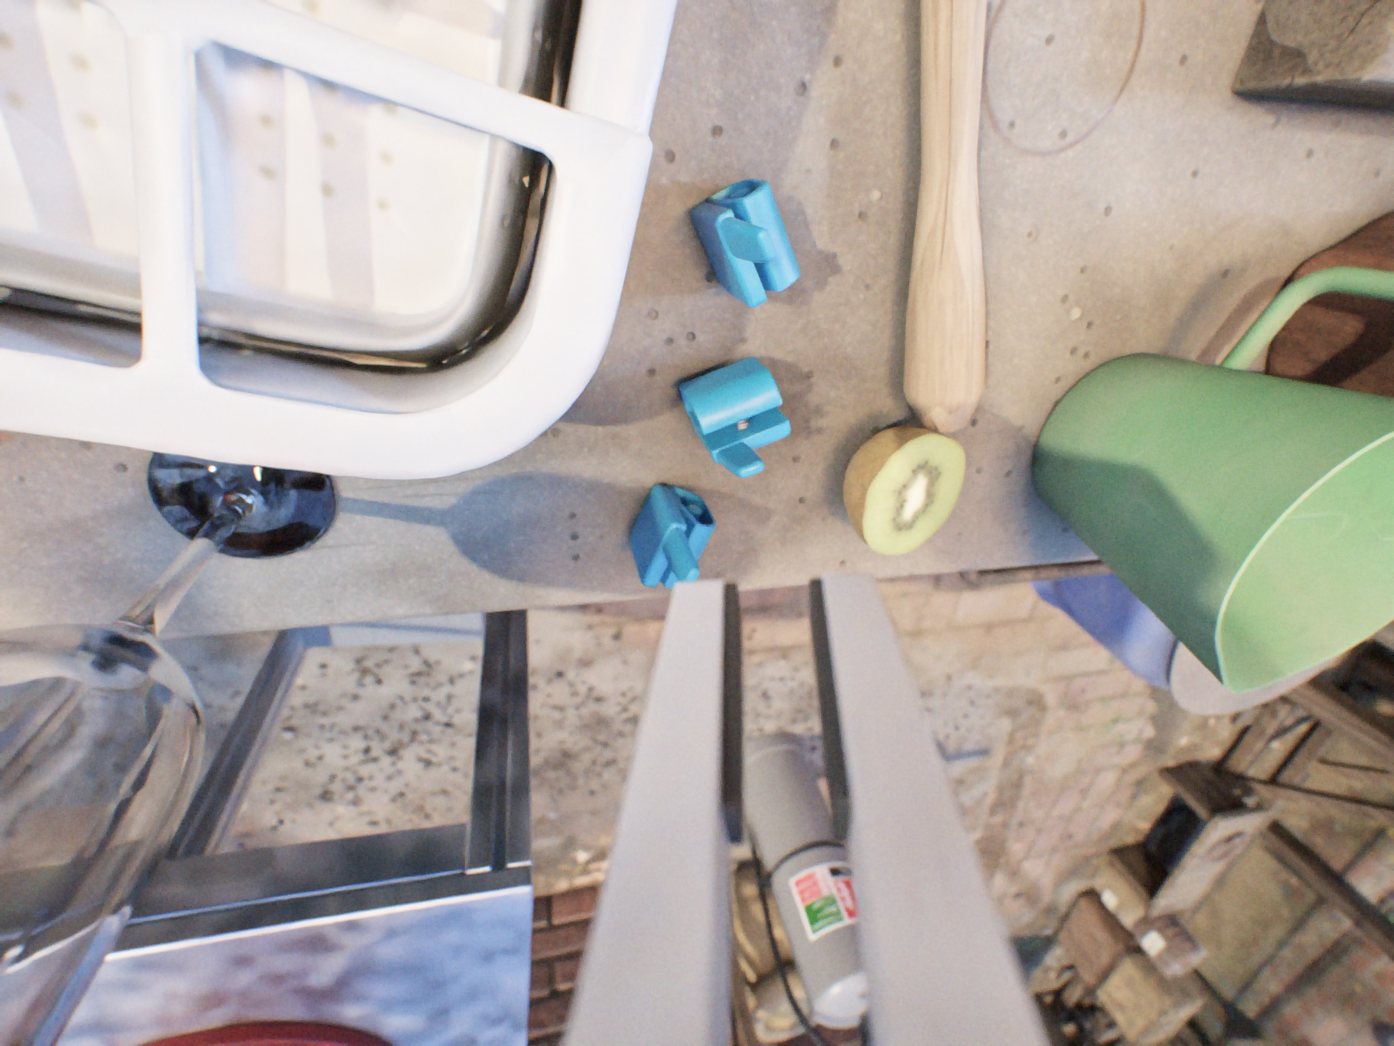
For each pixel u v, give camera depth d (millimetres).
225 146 155
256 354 173
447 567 274
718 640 82
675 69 206
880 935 54
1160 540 250
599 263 158
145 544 238
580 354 168
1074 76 239
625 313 240
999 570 471
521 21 140
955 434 308
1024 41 228
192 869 368
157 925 340
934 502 281
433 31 156
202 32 125
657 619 1420
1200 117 259
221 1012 369
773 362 265
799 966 1295
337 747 1365
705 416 234
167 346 145
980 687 1845
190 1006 359
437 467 174
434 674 1334
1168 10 236
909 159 238
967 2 198
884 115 229
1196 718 2271
